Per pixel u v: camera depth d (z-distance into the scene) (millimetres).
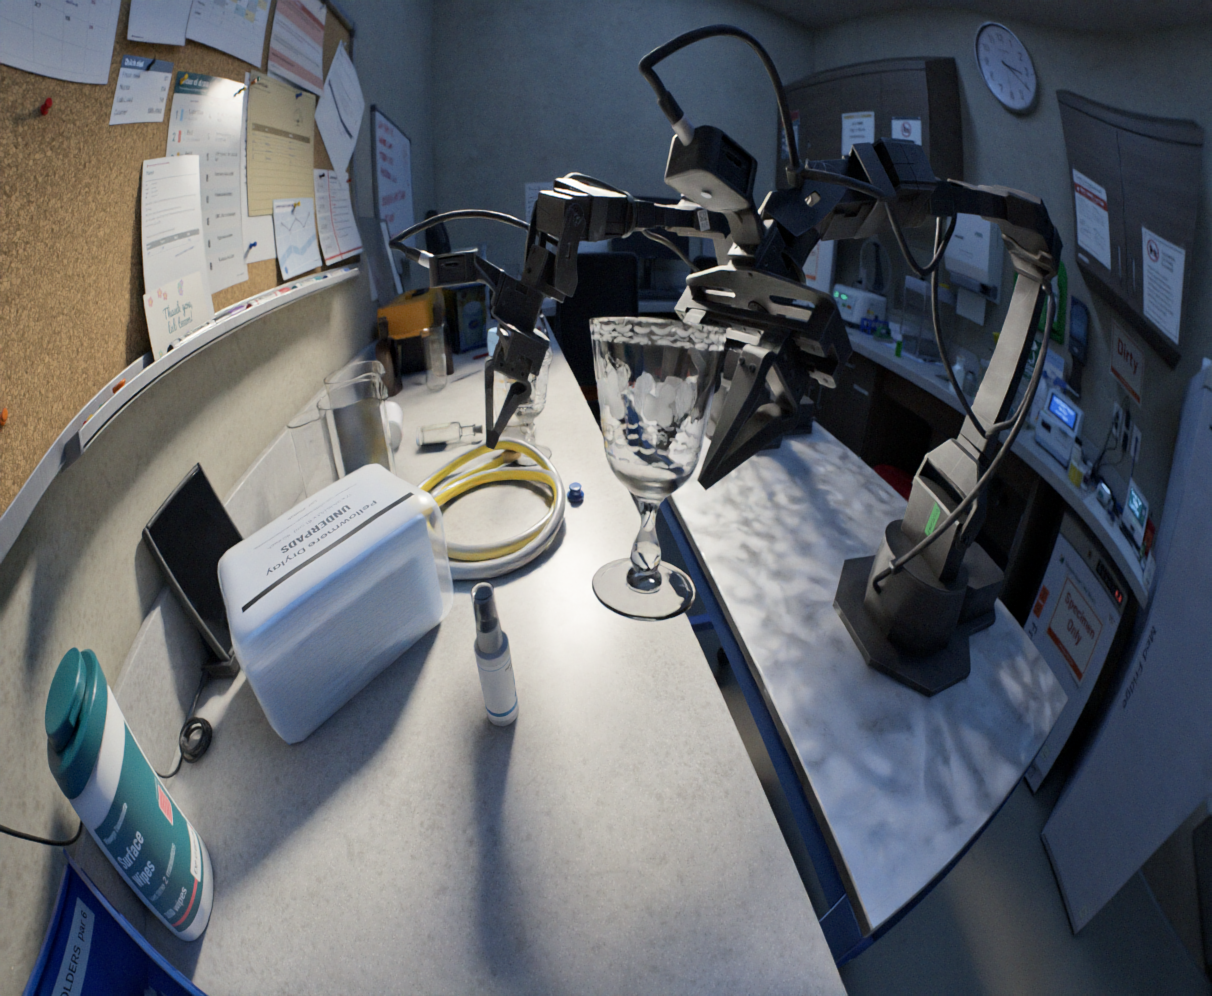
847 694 365
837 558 531
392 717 340
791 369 233
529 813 285
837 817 274
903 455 1959
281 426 615
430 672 383
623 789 300
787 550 549
